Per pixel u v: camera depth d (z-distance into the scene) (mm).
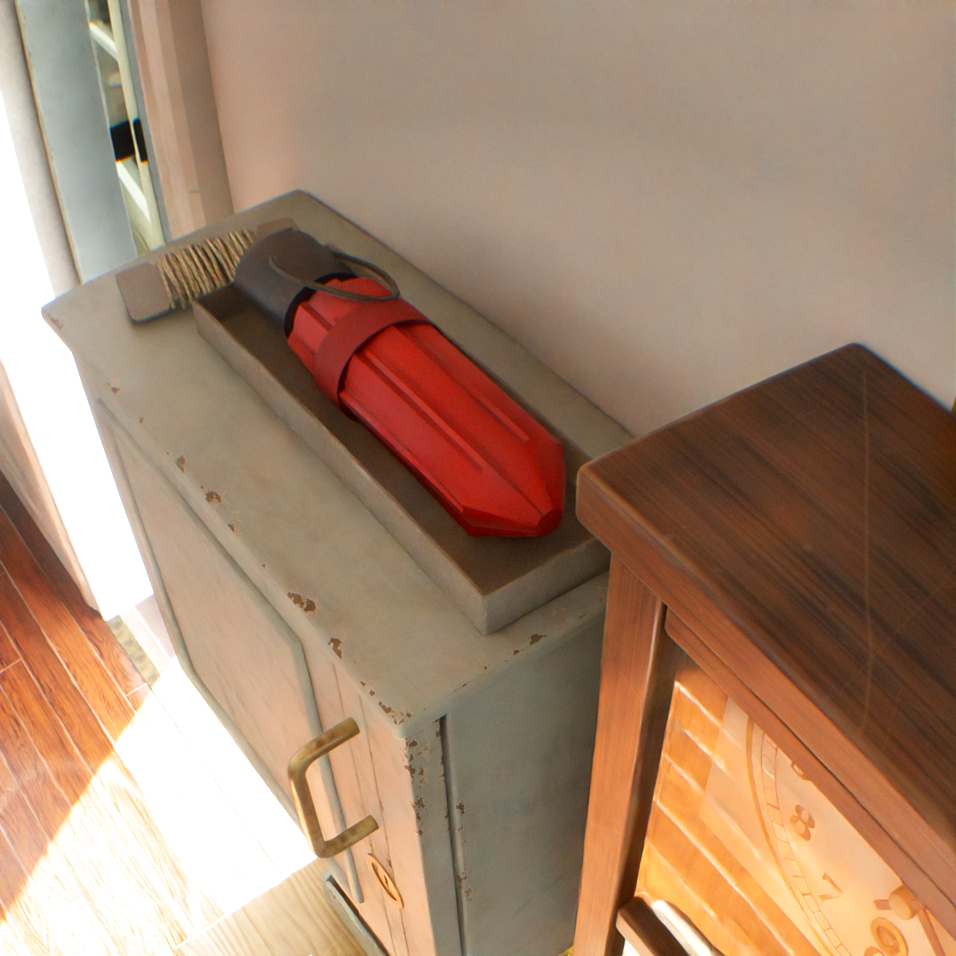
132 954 2099
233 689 702
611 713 391
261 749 733
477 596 417
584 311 453
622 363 455
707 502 304
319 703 534
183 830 2199
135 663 2363
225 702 752
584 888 511
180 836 2194
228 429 489
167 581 694
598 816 452
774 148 304
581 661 480
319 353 449
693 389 427
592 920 525
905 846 279
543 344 494
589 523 322
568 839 612
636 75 325
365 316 439
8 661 2385
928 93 234
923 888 289
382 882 639
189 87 565
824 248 320
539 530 424
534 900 648
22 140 1396
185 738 2283
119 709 2319
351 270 512
